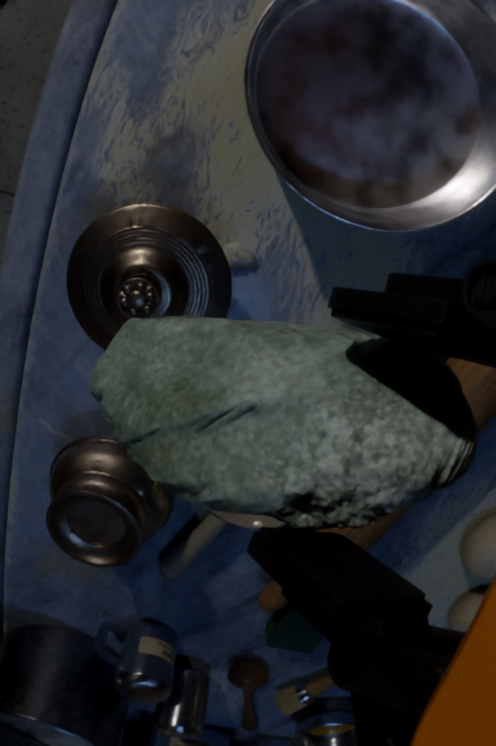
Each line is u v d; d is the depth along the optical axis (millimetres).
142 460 167
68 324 476
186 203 425
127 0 348
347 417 127
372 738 89
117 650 688
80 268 382
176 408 156
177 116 393
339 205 395
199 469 145
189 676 653
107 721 581
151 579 614
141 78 379
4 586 643
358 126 384
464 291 94
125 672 573
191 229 369
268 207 424
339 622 101
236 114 390
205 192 420
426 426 119
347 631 103
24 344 485
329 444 126
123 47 367
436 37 342
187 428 152
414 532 566
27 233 434
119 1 348
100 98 387
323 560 122
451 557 583
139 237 367
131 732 814
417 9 332
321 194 408
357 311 118
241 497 134
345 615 101
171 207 366
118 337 216
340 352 140
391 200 407
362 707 95
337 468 123
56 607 653
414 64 356
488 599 68
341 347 141
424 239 427
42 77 1175
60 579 626
